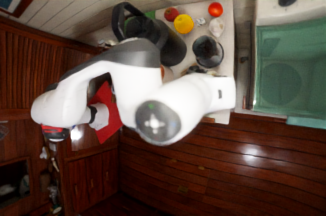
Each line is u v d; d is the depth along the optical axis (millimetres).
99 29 874
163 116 192
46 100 331
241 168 1199
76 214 1336
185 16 486
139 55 236
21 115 795
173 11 521
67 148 1240
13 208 1208
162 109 190
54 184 1370
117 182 1989
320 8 313
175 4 566
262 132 1109
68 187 1262
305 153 931
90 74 288
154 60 255
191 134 1455
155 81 267
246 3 471
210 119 491
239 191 1196
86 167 1442
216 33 456
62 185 1184
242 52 956
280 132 1027
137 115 209
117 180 1986
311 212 927
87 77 297
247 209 1147
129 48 234
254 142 1145
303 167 938
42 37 829
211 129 1352
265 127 1096
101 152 1642
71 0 533
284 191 1000
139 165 1807
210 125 1363
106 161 1692
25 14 642
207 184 1366
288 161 993
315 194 916
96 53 1259
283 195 1003
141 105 204
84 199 1411
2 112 699
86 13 654
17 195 1211
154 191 1702
